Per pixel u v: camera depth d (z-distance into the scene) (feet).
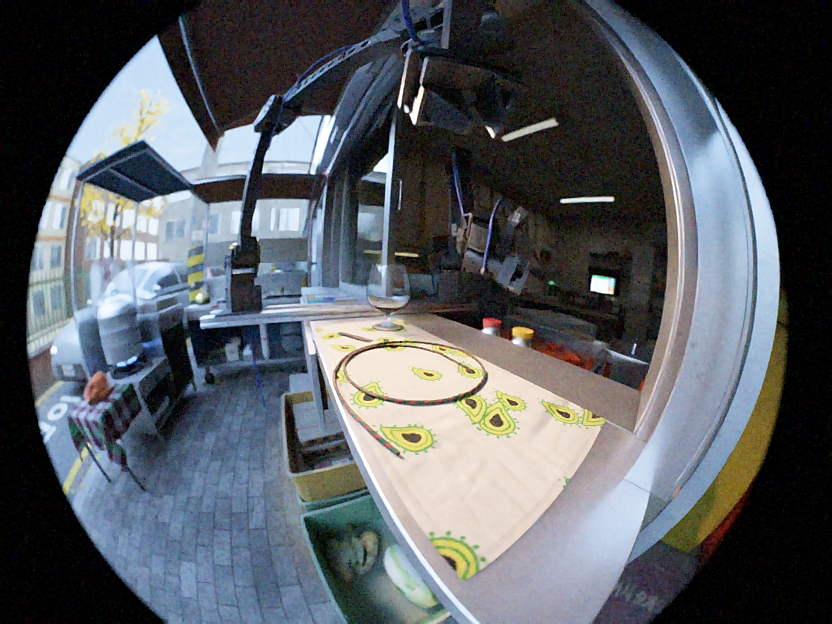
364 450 0.510
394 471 0.445
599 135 2.720
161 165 1.633
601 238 8.635
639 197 4.357
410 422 0.636
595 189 5.654
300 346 6.939
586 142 3.292
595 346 2.254
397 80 1.910
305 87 0.695
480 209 7.616
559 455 0.447
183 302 8.004
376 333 1.548
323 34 1.241
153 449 1.941
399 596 1.202
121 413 1.173
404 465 0.466
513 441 0.534
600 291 4.612
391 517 0.329
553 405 0.696
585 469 0.373
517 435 0.558
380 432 0.583
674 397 0.212
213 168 5.645
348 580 1.301
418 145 5.704
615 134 2.309
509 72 0.283
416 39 0.262
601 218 8.250
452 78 0.306
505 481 0.399
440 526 0.301
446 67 0.268
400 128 2.166
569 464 0.405
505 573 0.180
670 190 0.264
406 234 6.422
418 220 6.493
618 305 4.223
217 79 1.137
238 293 1.511
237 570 0.927
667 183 0.282
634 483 0.251
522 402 0.735
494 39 0.225
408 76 0.326
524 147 4.798
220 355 5.711
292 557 1.500
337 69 0.573
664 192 0.381
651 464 0.225
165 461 1.912
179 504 1.339
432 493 0.384
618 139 2.407
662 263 8.338
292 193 6.079
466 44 0.234
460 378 0.939
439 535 0.280
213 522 1.452
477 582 0.174
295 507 2.354
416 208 6.352
